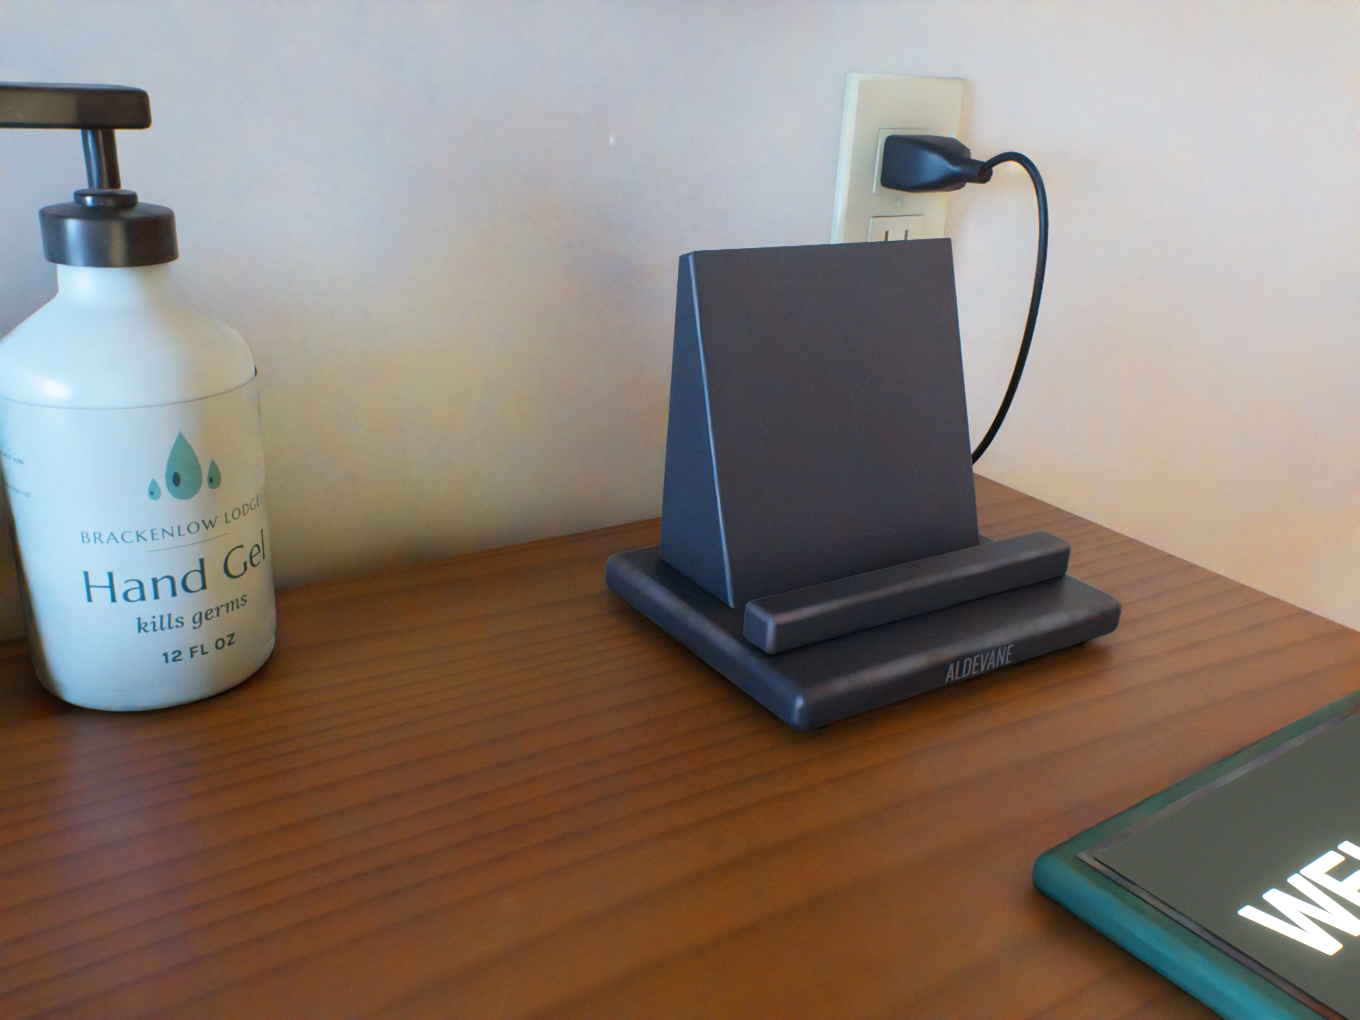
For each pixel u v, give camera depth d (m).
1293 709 0.398
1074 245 0.653
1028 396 0.674
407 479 0.479
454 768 0.339
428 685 0.381
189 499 0.339
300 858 0.299
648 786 0.336
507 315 0.479
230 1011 0.252
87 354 0.321
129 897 0.283
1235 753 0.350
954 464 0.457
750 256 0.404
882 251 0.435
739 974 0.270
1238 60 0.677
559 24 0.452
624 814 0.323
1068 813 0.335
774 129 0.521
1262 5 0.672
